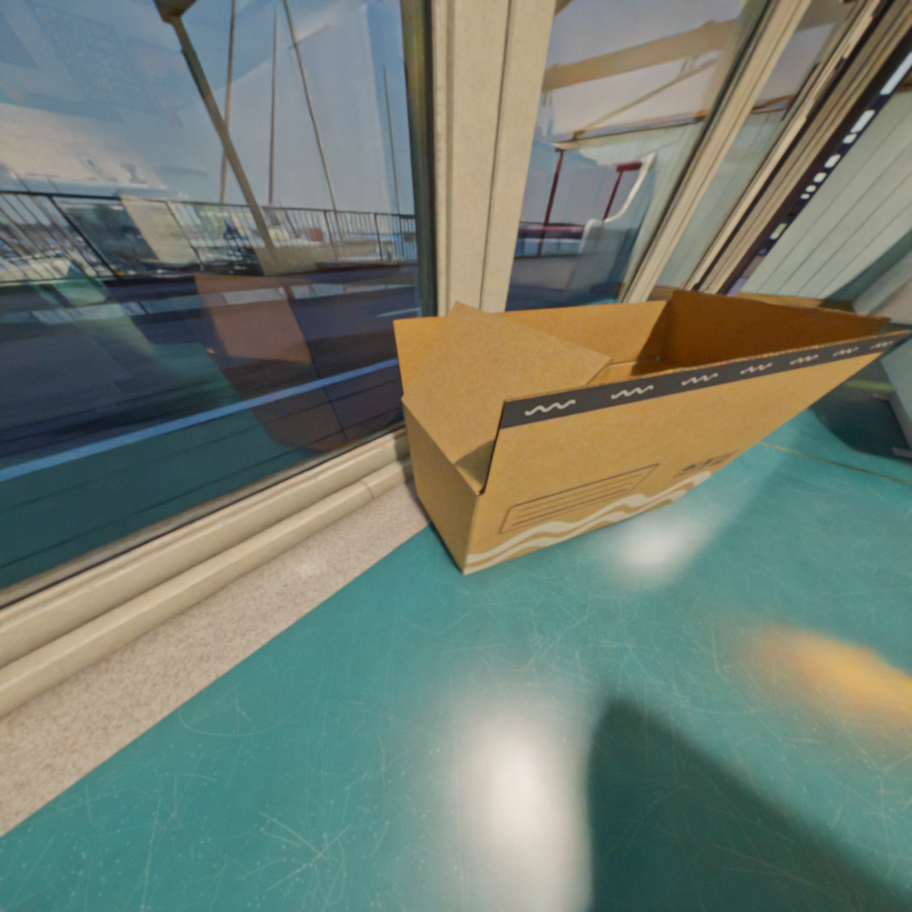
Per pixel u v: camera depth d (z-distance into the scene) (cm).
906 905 19.4
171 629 32.4
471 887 19.8
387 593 35.9
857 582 37.7
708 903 19.4
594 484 26.5
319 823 21.8
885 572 38.8
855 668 30.1
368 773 23.9
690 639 32.1
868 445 62.8
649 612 34.4
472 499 21.4
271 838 21.3
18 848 20.8
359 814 22.2
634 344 37.9
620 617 33.9
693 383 17.7
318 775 23.8
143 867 20.3
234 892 19.5
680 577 38.0
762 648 31.5
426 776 23.8
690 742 25.6
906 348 76.0
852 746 25.5
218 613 33.8
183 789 23.1
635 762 24.6
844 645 31.8
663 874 20.2
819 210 146.3
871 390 85.8
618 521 45.3
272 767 24.1
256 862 20.5
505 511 24.0
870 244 144.0
